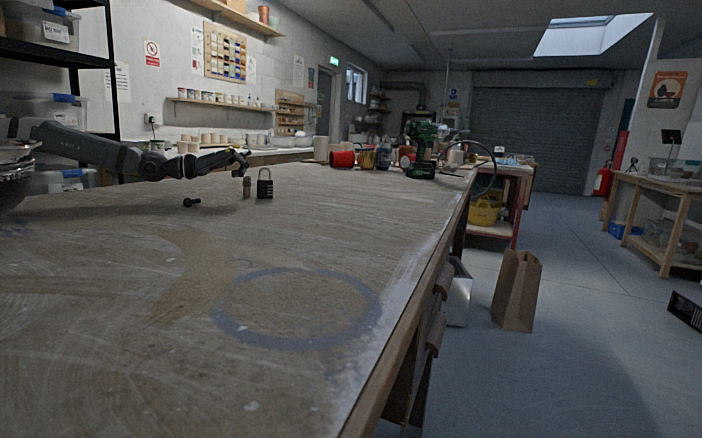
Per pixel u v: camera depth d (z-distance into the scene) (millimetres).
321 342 340
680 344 2063
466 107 8309
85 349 308
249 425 240
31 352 300
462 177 1753
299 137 4120
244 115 4120
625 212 4575
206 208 832
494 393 1578
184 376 283
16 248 524
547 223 4916
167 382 275
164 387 270
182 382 276
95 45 2506
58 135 784
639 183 3645
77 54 2005
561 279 2936
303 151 3981
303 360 312
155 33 2919
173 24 3063
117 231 629
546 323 2212
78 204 799
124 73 2727
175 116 3215
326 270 513
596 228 4789
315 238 657
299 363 307
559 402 1545
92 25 2470
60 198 845
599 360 1862
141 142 2429
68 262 486
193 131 3450
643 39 4996
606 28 5793
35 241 557
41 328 334
